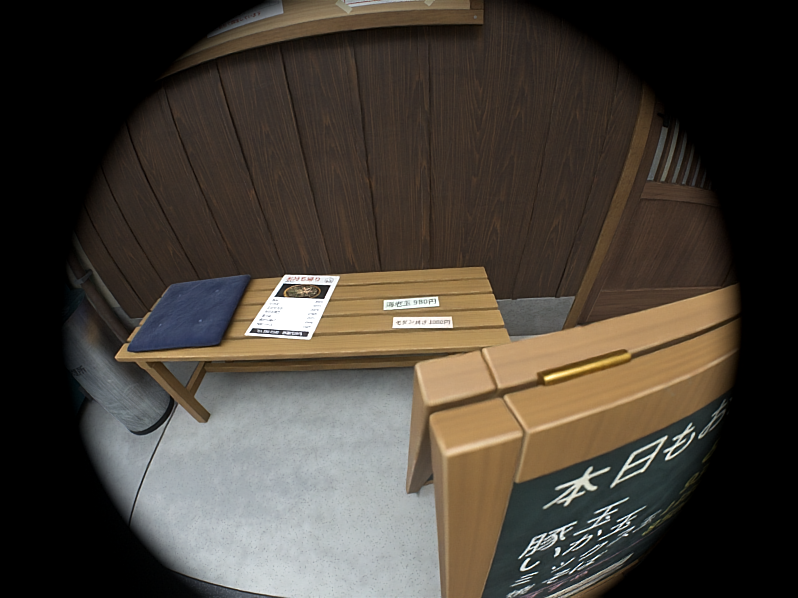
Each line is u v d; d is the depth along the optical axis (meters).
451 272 1.008
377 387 1.184
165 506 0.867
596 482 0.171
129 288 1.129
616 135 0.760
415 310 0.882
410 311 0.884
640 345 0.143
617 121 0.733
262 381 1.237
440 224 0.970
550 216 0.946
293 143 0.788
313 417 1.105
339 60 0.659
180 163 0.811
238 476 0.950
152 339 0.807
